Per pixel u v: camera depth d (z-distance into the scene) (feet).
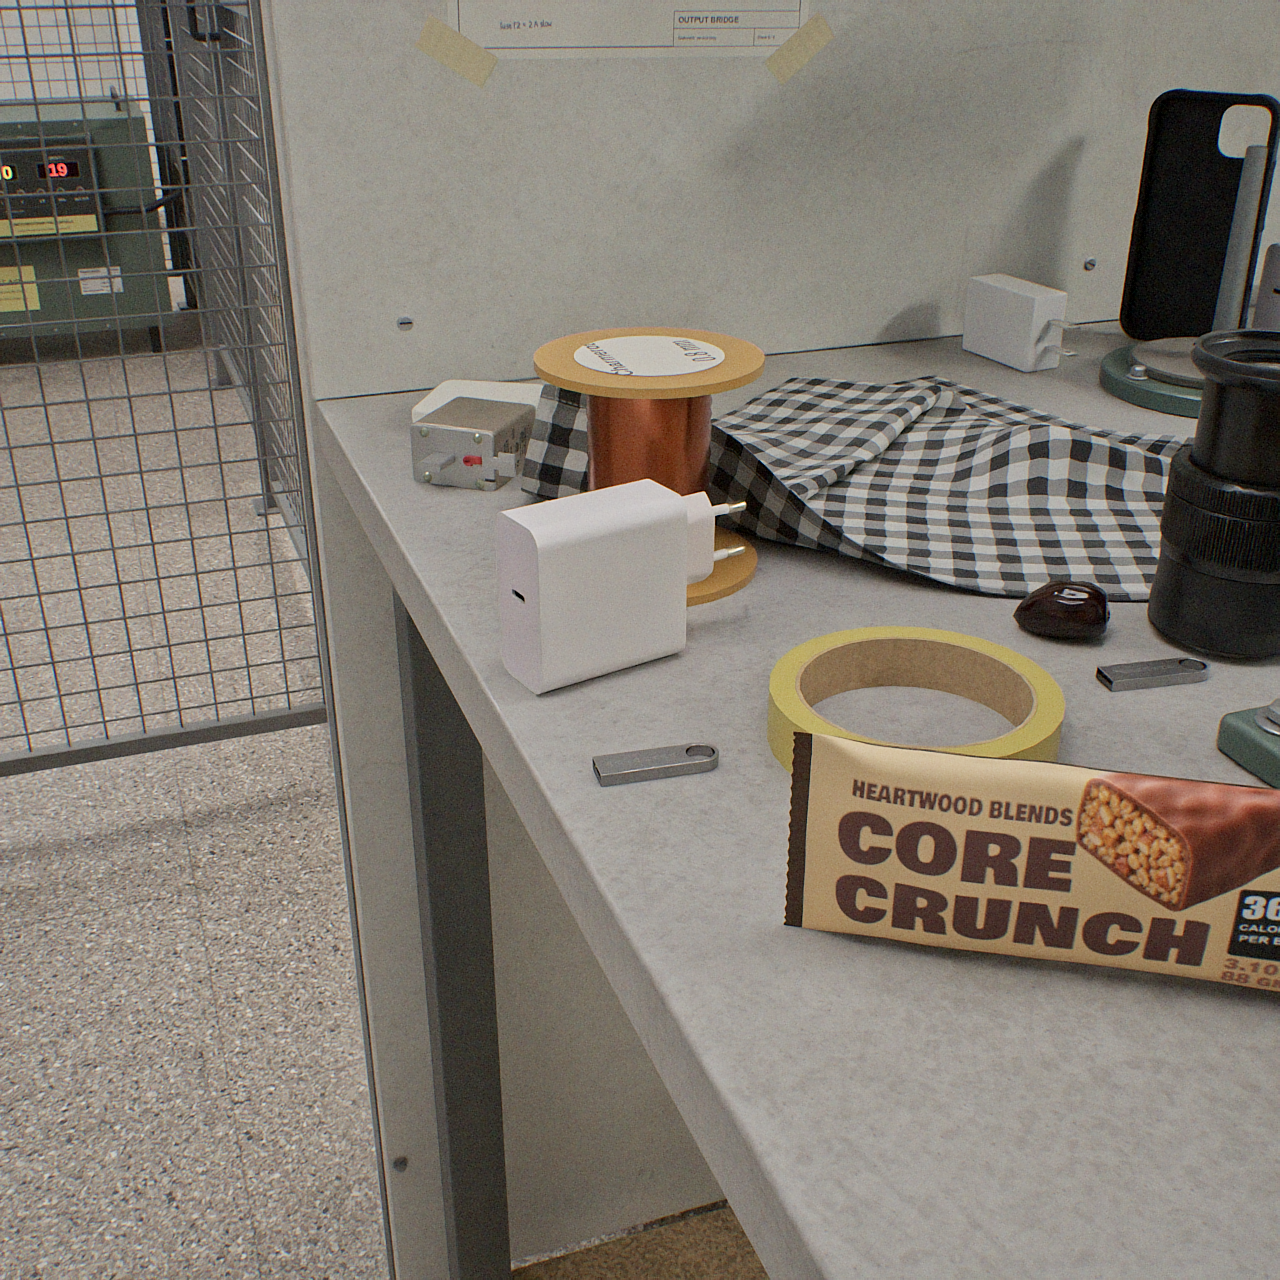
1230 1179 1.056
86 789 7.120
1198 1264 0.990
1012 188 3.074
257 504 10.515
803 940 1.303
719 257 2.913
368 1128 5.128
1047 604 1.816
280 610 8.956
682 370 1.859
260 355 9.847
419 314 2.755
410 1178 3.716
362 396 2.823
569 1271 3.786
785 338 3.039
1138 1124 1.105
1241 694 1.715
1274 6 3.106
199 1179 4.921
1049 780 1.182
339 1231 4.727
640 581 1.714
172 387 13.197
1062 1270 0.985
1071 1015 1.214
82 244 13.460
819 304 3.033
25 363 13.907
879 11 2.814
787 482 2.279
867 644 1.703
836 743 1.222
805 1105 1.122
